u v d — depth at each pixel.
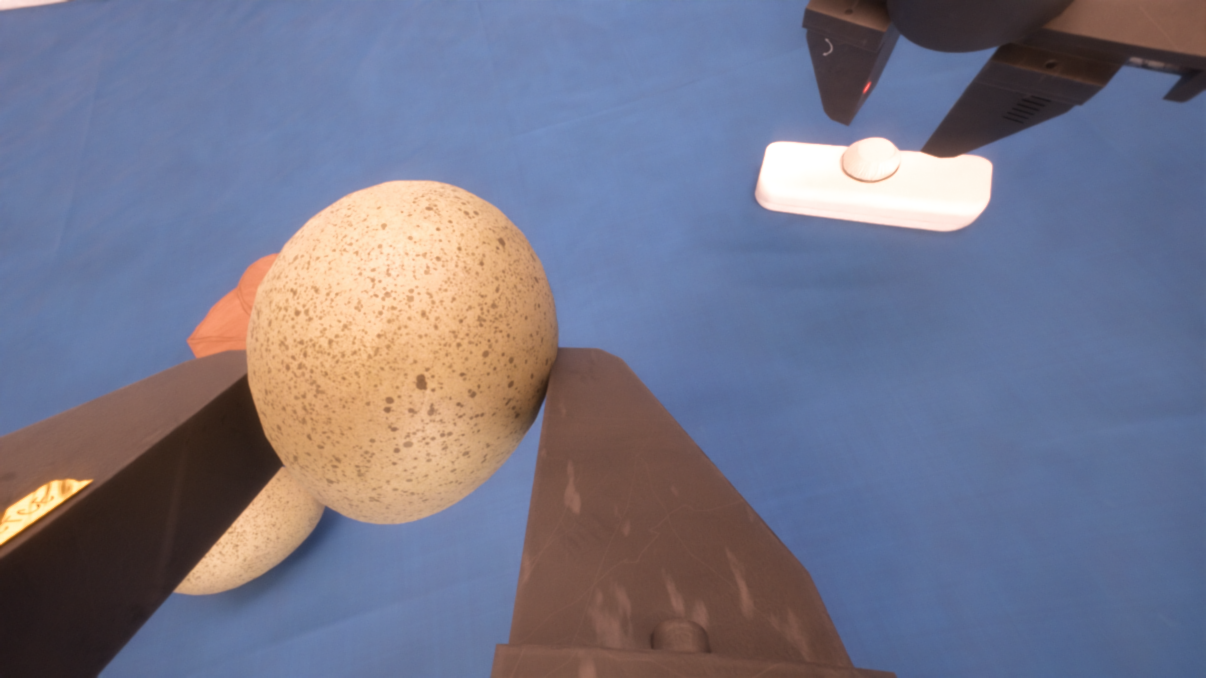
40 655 0.075
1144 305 0.320
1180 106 0.374
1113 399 0.300
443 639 0.290
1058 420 0.298
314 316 0.084
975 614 0.265
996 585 0.269
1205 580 0.265
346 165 0.467
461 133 0.467
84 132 0.525
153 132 0.516
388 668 0.288
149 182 0.486
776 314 0.347
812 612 0.060
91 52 0.579
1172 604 0.262
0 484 0.082
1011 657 0.258
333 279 0.085
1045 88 0.215
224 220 0.455
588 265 0.385
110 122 0.528
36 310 0.434
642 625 0.058
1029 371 0.311
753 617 0.059
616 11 0.510
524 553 0.066
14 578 0.072
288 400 0.088
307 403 0.086
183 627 0.314
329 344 0.084
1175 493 0.280
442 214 0.091
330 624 0.302
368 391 0.084
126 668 0.309
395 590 0.304
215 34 0.574
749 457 0.308
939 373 0.316
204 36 0.574
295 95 0.518
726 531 0.069
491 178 0.438
